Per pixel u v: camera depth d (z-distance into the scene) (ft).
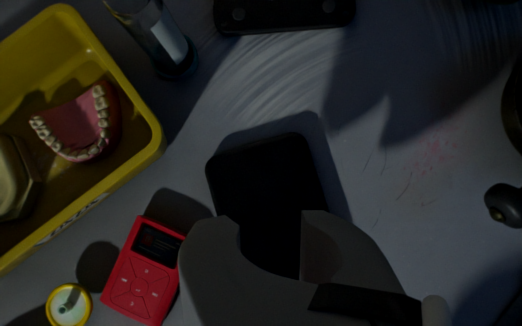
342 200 0.955
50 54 0.950
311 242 0.600
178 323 0.948
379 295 0.406
